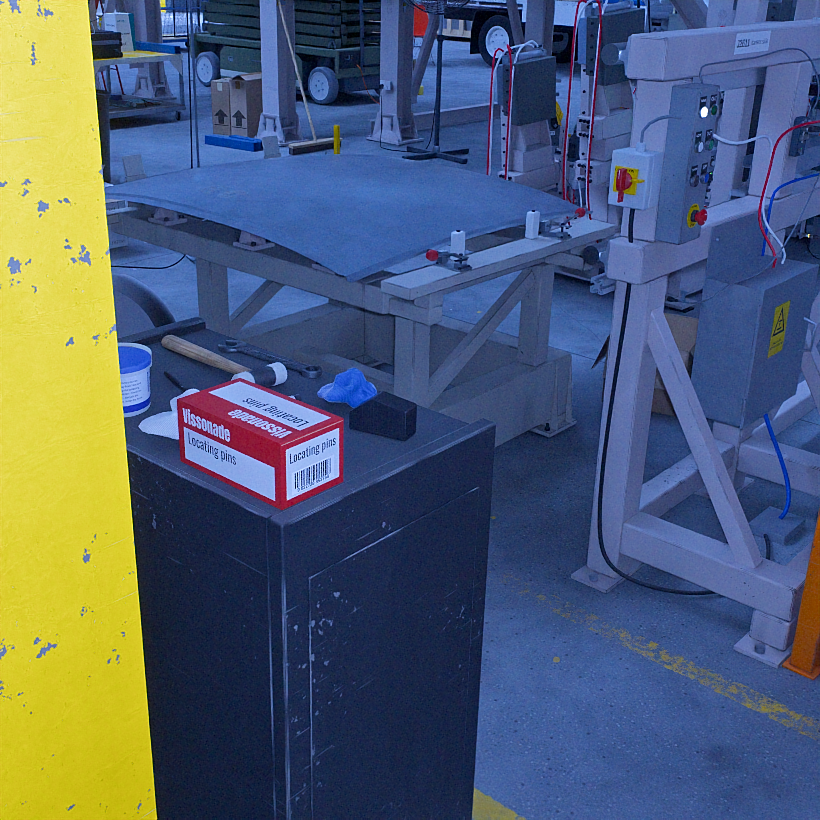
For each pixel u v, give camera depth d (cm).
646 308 278.7
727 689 267.6
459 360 352.1
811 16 351.3
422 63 991.3
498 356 409.2
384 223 331.4
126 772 81.7
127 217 388.0
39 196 63.2
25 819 75.5
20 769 73.9
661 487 325.2
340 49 1158.2
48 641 72.7
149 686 176.8
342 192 356.1
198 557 156.1
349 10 1241.1
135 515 164.5
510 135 544.2
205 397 158.2
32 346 65.6
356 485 151.7
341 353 446.8
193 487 151.9
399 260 311.7
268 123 956.1
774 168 320.9
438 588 173.0
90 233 66.4
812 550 263.5
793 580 277.2
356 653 160.8
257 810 165.1
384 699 170.0
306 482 150.5
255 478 150.1
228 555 150.9
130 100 1071.9
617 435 295.3
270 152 445.3
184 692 169.7
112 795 81.3
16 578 69.4
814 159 361.3
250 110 973.5
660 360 282.8
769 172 304.5
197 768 173.8
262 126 962.3
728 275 301.8
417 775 184.3
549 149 552.1
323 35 1189.0
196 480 151.9
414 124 986.0
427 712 181.0
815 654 271.2
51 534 70.5
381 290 302.3
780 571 281.0
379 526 156.9
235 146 931.8
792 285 302.8
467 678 188.1
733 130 334.1
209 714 166.6
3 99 60.0
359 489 151.1
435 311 309.6
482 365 415.7
